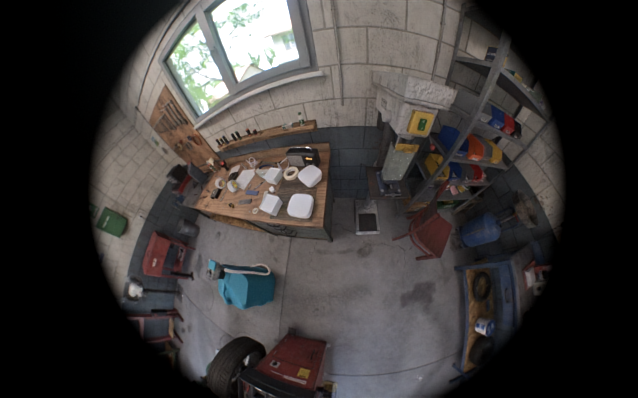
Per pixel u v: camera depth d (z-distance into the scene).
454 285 0.721
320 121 0.804
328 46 0.369
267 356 0.331
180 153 0.987
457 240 1.036
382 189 0.698
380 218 1.487
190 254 1.343
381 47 0.334
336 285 1.088
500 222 0.469
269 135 0.789
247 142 0.948
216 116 0.688
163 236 0.846
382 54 0.367
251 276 0.833
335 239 1.418
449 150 0.513
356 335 0.690
